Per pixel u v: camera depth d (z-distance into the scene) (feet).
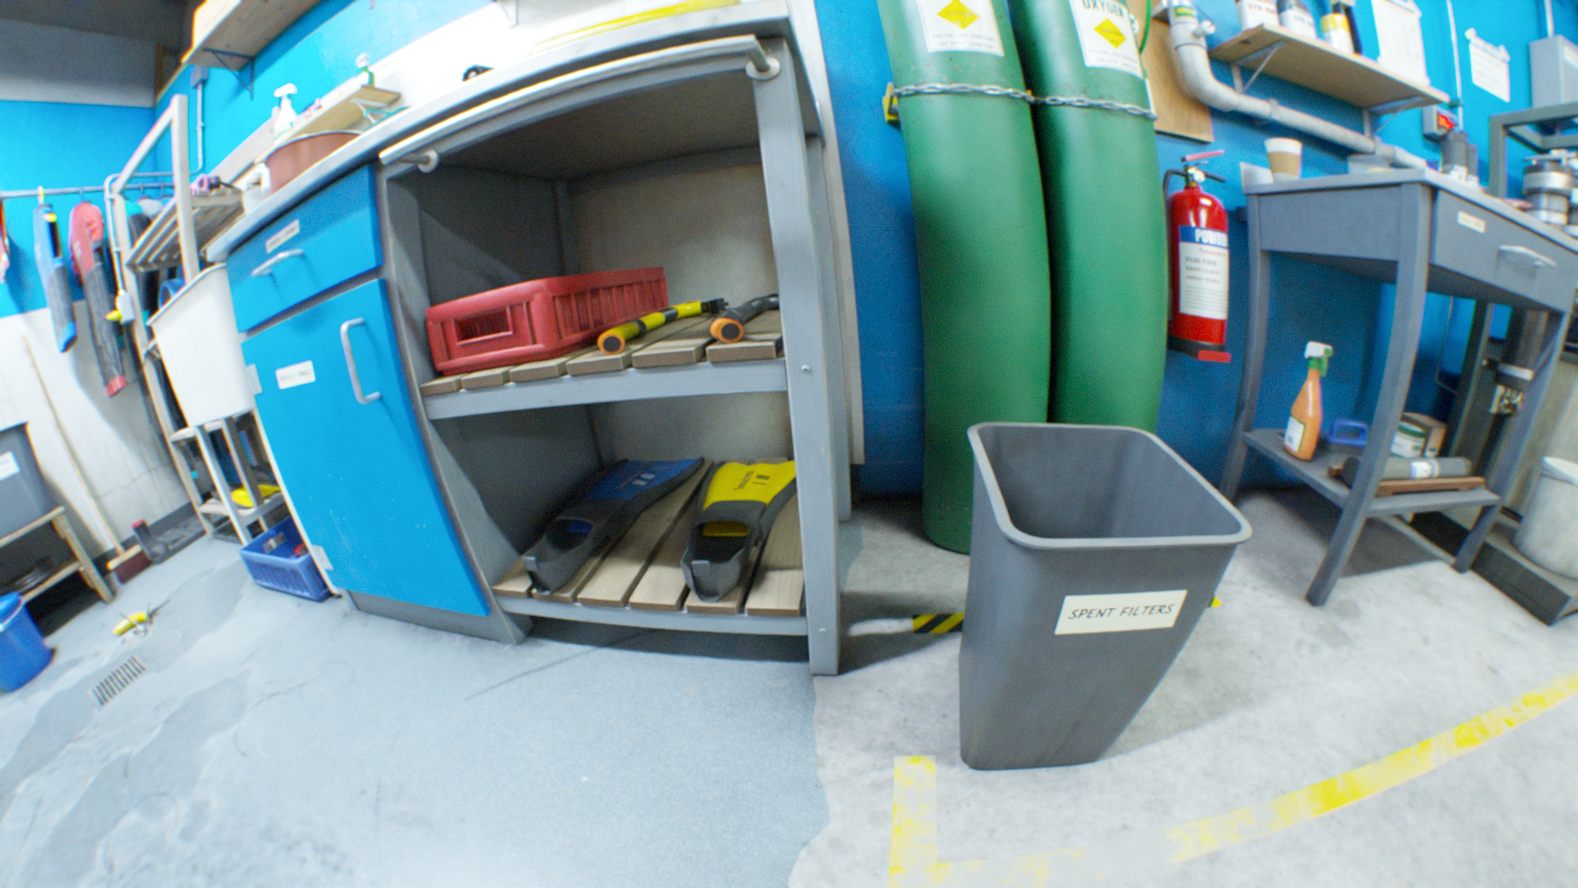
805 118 2.204
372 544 2.467
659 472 3.645
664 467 3.753
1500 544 1.221
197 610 2.821
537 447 3.074
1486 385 1.584
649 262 3.457
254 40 2.218
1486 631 1.008
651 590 2.403
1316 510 2.807
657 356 1.782
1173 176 2.411
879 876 1.307
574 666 2.516
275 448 2.318
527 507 2.957
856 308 3.410
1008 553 1.246
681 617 2.338
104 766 1.073
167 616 2.674
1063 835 1.287
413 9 2.380
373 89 2.528
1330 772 0.986
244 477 3.473
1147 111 1.680
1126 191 1.967
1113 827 1.243
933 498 3.239
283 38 2.403
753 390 1.797
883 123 2.739
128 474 3.921
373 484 2.243
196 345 2.155
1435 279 1.110
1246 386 2.663
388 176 1.536
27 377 2.155
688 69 1.262
